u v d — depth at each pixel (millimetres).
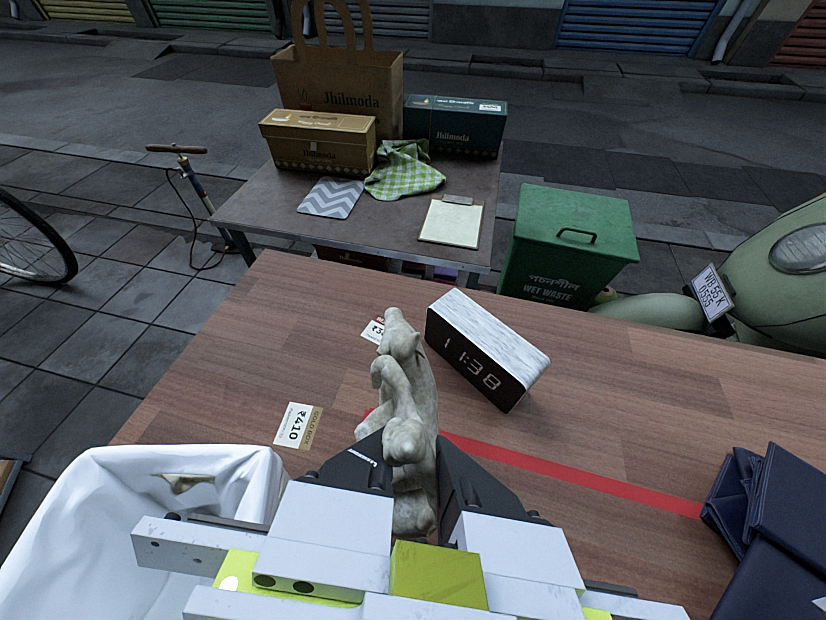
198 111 2894
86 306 1471
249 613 86
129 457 237
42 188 2098
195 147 1271
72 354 1311
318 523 110
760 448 371
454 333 382
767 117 2774
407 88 3251
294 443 375
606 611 111
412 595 88
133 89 3256
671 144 2462
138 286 1549
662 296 920
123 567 254
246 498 220
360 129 715
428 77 3462
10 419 1145
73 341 1351
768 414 395
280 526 107
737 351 452
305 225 674
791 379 425
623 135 2562
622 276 1579
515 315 493
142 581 262
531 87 3258
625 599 117
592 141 2497
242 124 2715
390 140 849
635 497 340
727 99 3038
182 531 109
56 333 1378
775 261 751
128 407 1171
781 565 268
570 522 326
